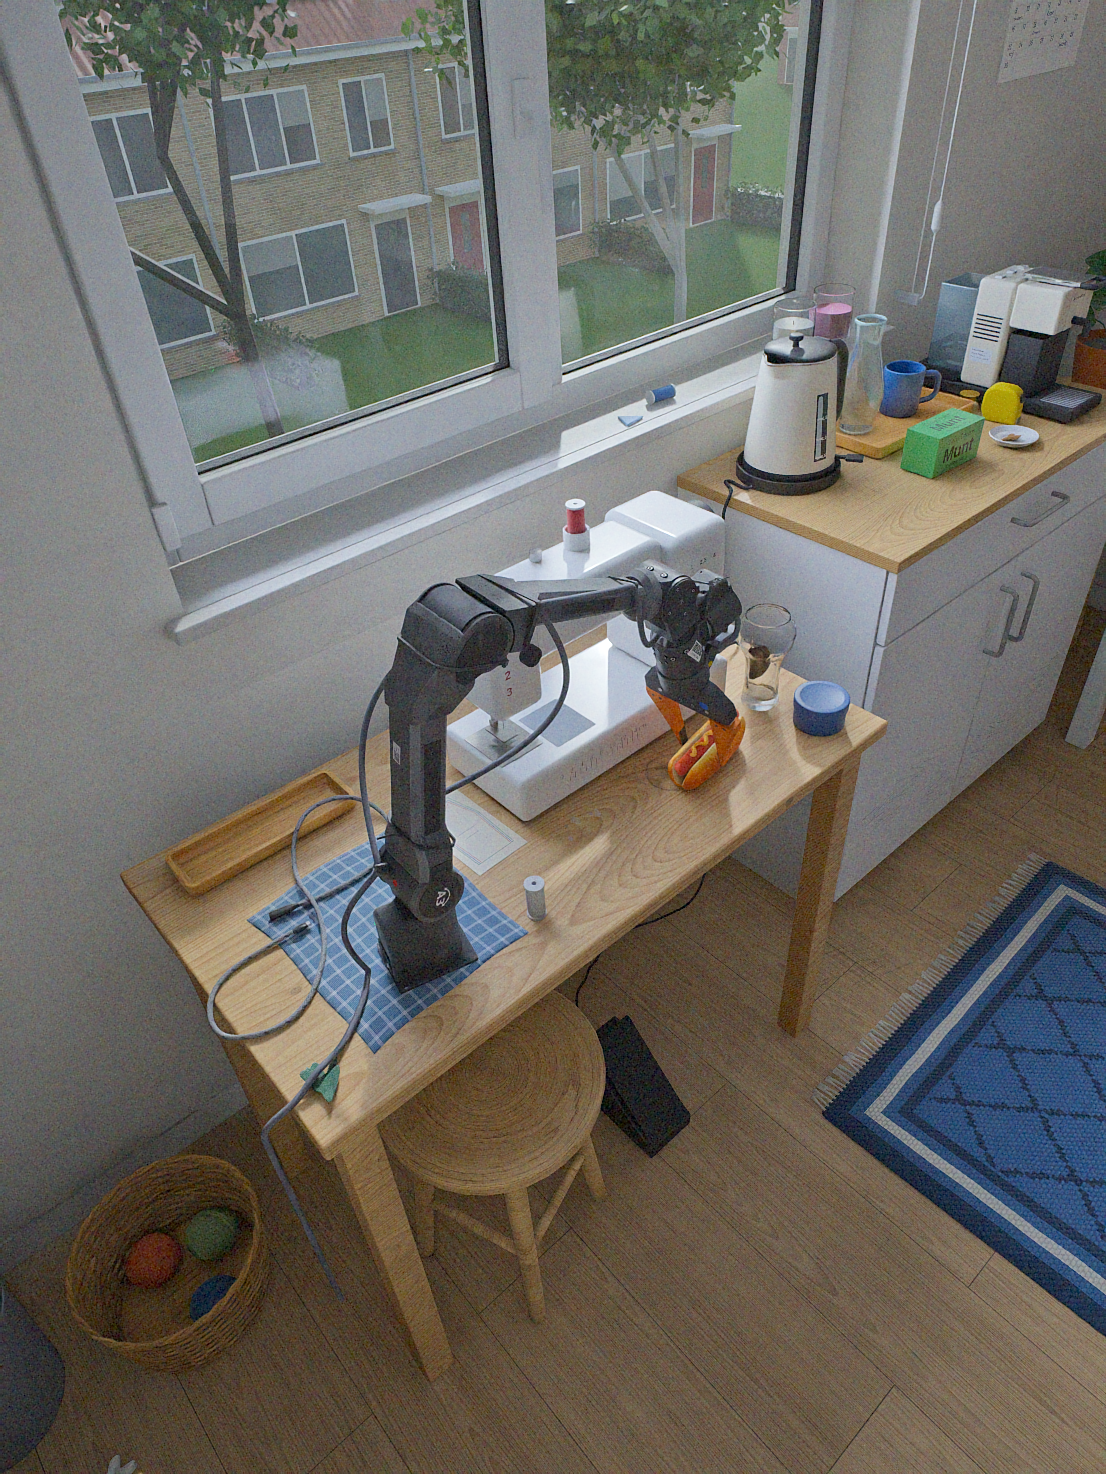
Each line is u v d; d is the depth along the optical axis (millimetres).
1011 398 1813
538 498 1586
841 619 1626
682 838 1228
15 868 1270
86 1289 1452
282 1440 1389
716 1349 1447
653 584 1024
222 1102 1748
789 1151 1672
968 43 1679
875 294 1948
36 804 1248
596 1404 1401
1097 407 1886
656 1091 1683
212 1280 1497
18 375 1015
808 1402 1389
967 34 1766
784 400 1597
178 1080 1649
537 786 1228
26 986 1363
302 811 1298
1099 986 1883
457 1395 1419
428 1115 1273
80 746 1252
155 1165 1542
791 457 1642
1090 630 2802
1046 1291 1482
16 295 982
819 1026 1856
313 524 1441
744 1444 1355
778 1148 1677
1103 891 2062
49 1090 1475
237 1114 1782
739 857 2182
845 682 1684
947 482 1677
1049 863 2131
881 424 1868
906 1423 1363
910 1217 1577
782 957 1983
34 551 1105
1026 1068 1760
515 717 1314
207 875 1194
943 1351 1428
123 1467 1358
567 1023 1368
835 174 1897
